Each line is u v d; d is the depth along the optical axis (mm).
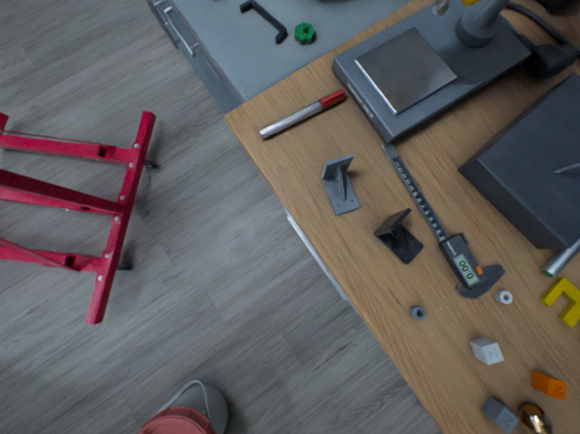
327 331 1133
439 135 343
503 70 328
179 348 1122
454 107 351
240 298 1162
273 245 1208
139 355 1117
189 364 1109
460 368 287
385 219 321
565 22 377
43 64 1408
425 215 318
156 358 1115
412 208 324
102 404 1081
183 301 1161
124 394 1088
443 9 240
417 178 331
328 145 341
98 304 1036
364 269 309
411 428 1058
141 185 1269
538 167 292
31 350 1123
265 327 1137
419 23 342
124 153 1161
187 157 1297
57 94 1371
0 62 1412
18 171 1286
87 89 1376
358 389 1087
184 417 835
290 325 1139
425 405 282
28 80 1388
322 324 1139
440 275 307
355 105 352
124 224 1120
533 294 303
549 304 295
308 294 1164
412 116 316
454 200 325
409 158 337
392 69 322
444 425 277
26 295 1169
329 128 346
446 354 290
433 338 294
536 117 304
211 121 1336
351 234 318
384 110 318
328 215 322
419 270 309
